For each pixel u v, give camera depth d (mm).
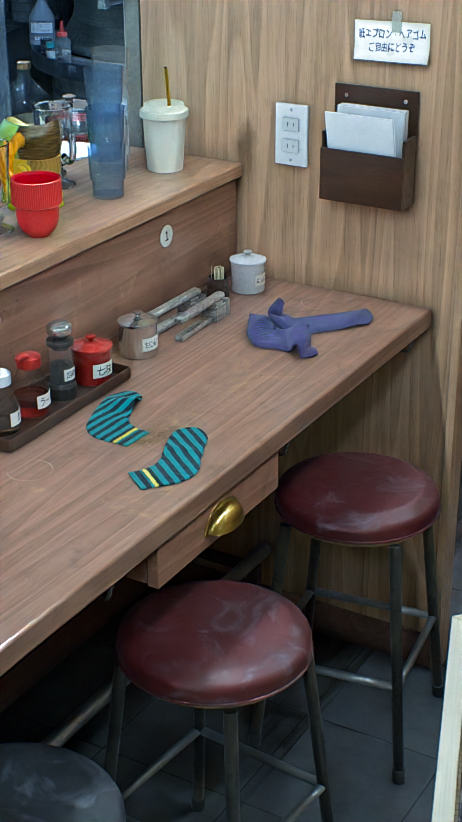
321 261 2823
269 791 2697
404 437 2877
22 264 2273
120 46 5336
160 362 2492
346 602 3112
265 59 2720
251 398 2352
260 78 2741
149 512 2002
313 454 3009
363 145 2613
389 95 2607
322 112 2700
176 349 2546
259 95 2756
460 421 2827
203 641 2188
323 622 3162
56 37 5815
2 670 1712
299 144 2738
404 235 2708
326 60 2656
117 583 3222
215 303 2658
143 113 2712
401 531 2553
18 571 1860
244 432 2235
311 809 2651
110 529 1959
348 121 2599
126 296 2585
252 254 2806
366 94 2630
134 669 2160
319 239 2807
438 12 2511
